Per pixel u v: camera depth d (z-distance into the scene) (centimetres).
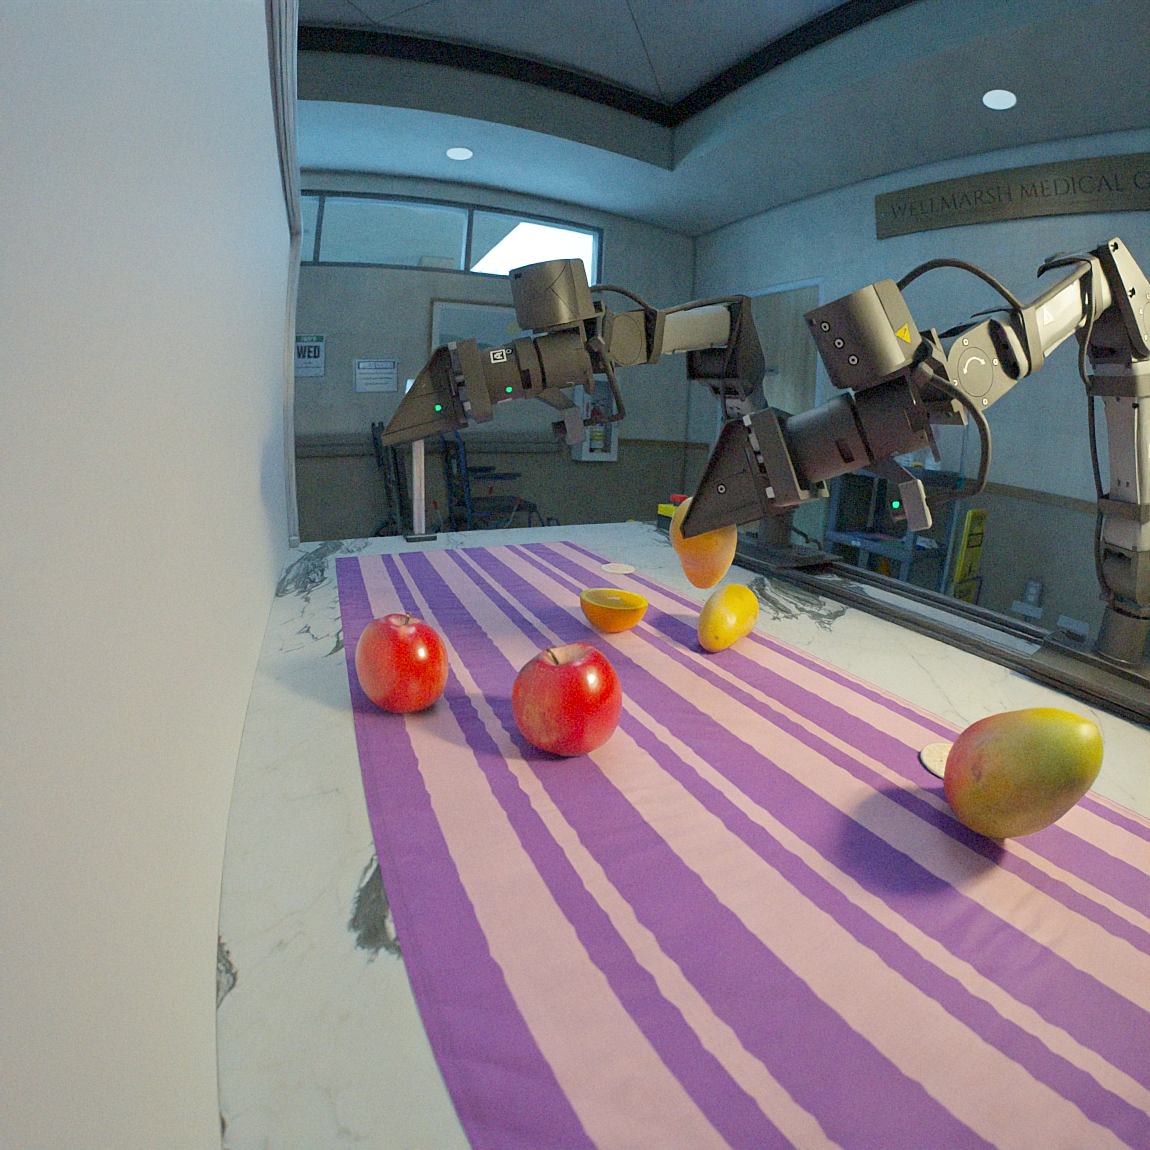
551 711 32.4
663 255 392.8
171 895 13.9
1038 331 29.2
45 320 8.9
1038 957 15.2
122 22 7.1
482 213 326.3
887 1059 12.8
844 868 24.1
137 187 13.0
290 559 81.5
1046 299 28.1
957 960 16.6
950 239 212.9
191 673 23.5
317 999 15.4
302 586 68.1
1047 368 182.9
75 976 6.4
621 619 54.8
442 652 39.3
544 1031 15.6
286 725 35.5
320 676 43.7
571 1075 13.7
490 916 21.4
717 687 45.9
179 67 12.6
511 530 111.7
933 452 32.4
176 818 16.9
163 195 15.9
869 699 43.1
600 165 281.6
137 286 15.4
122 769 13.0
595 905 22.5
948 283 221.3
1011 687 43.7
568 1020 16.2
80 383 11.7
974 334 30.8
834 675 48.1
